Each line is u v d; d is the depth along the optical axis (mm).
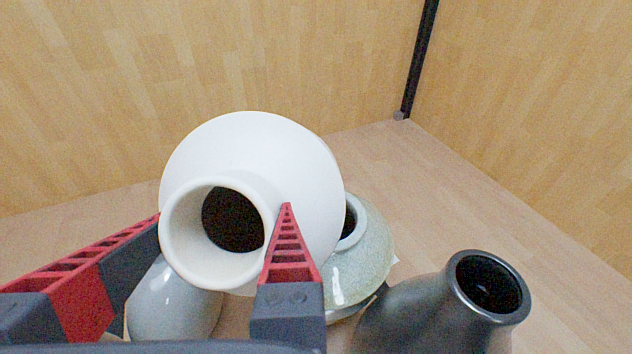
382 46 847
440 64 860
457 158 877
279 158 171
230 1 609
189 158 176
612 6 484
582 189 605
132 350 55
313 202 175
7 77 526
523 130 687
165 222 129
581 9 524
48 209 703
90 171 703
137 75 619
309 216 174
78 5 509
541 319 511
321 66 801
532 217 696
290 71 770
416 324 258
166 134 729
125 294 107
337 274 343
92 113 626
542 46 600
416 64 913
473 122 811
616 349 473
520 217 696
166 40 602
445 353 237
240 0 615
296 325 67
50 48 528
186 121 731
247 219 323
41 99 570
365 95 938
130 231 120
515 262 600
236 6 619
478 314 203
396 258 606
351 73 860
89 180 716
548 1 567
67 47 538
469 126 827
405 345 265
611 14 488
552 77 599
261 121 183
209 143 175
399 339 272
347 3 721
